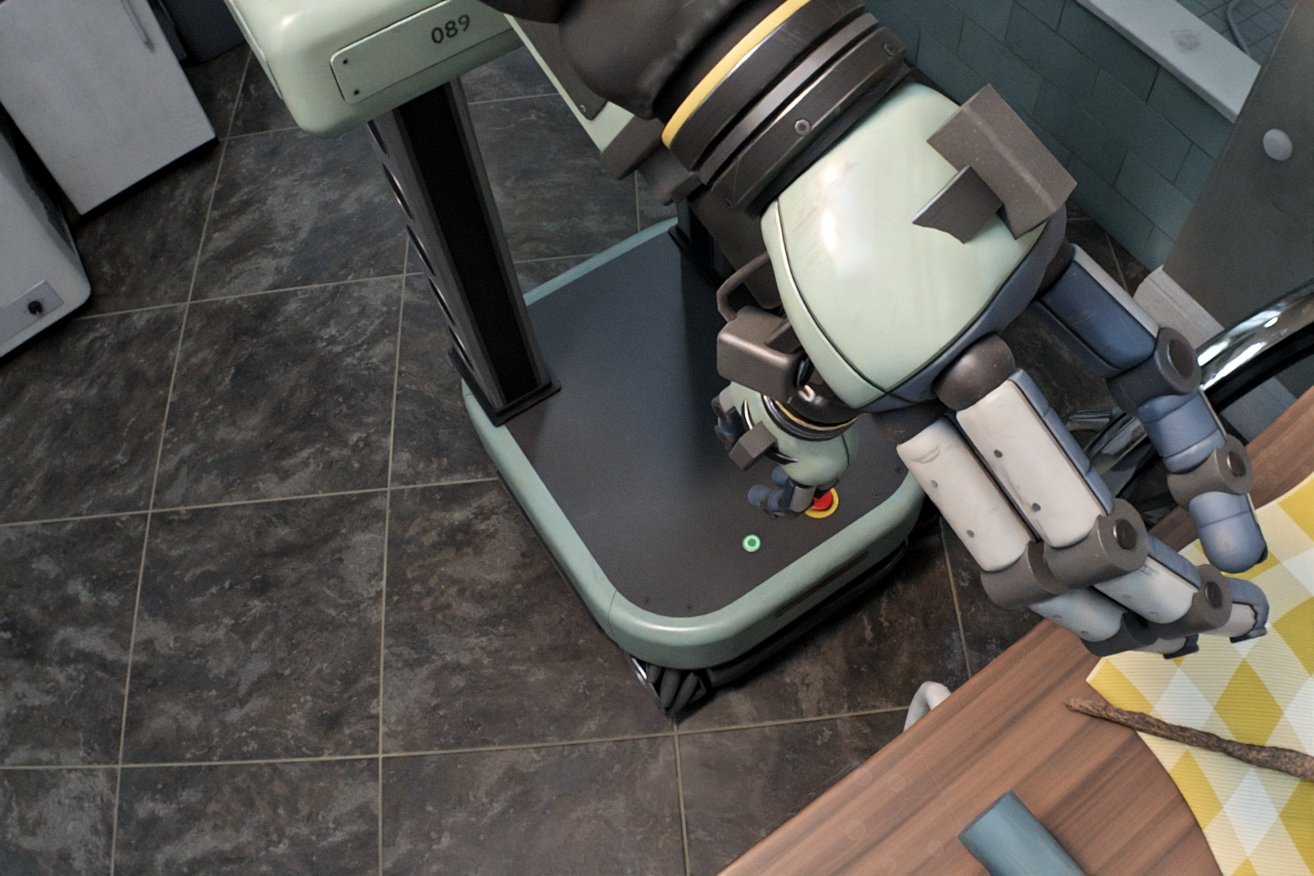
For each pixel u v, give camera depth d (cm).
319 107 51.4
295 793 134.8
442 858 131.5
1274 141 126.3
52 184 181.8
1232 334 86.1
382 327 171.0
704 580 122.7
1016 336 171.2
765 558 124.1
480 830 133.4
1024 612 148.8
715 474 129.2
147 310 172.9
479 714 140.9
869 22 23.5
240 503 155.4
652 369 136.3
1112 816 39.7
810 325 23.5
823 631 147.3
